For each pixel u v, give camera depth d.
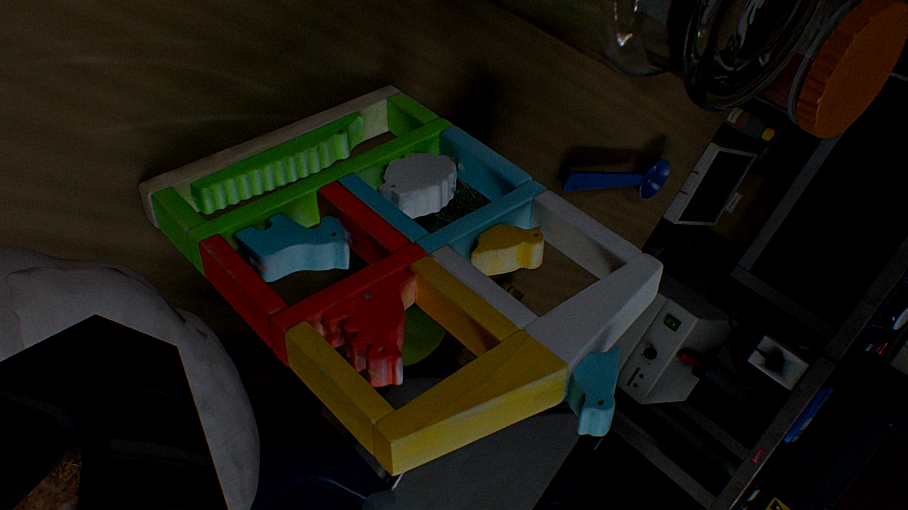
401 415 0.307
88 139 0.371
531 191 0.402
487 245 0.381
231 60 0.396
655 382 2.337
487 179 0.421
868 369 2.245
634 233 0.760
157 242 0.424
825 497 2.077
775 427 2.030
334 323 0.343
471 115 0.527
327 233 0.384
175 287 0.448
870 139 2.573
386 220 0.385
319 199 0.402
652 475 2.862
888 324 1.972
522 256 0.388
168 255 0.433
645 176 0.685
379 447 0.309
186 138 0.403
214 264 0.366
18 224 0.372
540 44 0.533
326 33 0.422
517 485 0.756
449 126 0.439
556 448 0.769
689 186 2.326
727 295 2.772
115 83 0.365
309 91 0.435
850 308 2.562
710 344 2.459
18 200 0.366
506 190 0.412
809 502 2.097
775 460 2.060
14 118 0.346
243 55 0.398
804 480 2.126
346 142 0.439
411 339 0.516
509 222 0.397
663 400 2.458
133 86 0.371
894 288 1.928
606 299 0.351
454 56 0.489
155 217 0.402
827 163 2.636
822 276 2.614
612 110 0.628
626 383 2.381
